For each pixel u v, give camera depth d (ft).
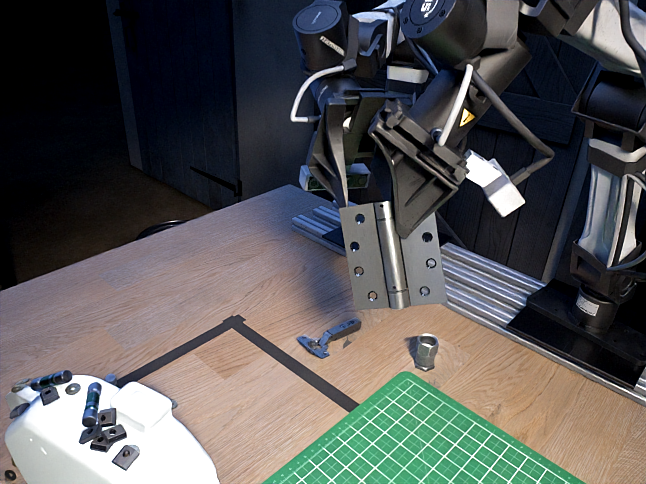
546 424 2.268
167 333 2.719
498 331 2.805
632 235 2.305
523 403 2.373
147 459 1.491
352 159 2.048
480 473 2.029
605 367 2.429
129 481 1.452
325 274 3.273
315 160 1.967
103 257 3.356
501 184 1.523
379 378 2.486
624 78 1.980
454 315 2.945
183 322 2.804
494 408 2.341
